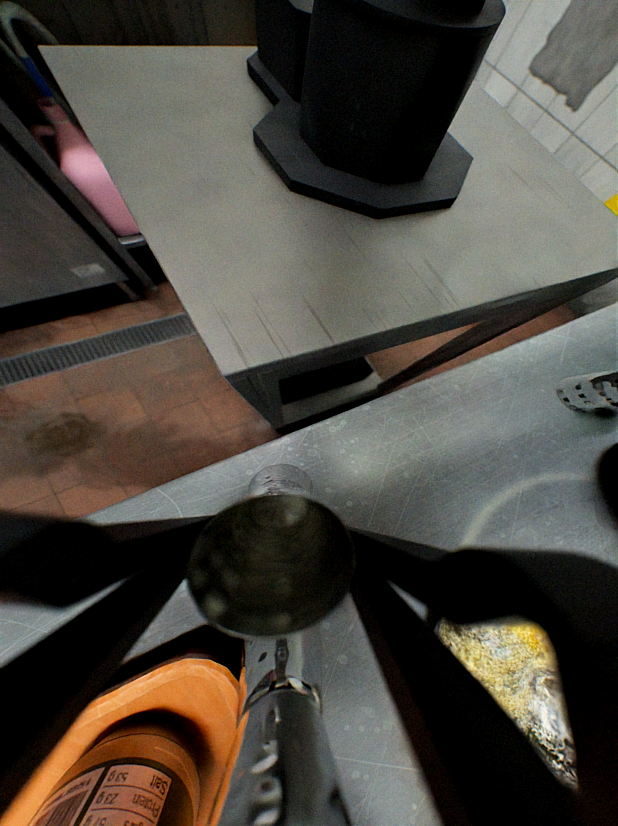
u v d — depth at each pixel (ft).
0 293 2.278
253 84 0.721
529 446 0.567
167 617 0.400
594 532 0.529
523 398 0.602
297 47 0.584
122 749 0.306
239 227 0.567
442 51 0.426
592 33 2.534
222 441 2.725
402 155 0.578
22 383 2.637
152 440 2.639
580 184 0.785
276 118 0.646
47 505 2.361
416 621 0.168
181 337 2.999
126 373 2.802
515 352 0.638
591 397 0.557
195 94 0.677
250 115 0.681
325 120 0.542
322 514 0.290
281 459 0.490
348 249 0.589
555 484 0.549
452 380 0.591
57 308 2.915
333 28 0.431
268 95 0.700
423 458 0.527
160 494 0.447
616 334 0.701
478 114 0.826
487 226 0.674
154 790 0.278
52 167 1.743
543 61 2.867
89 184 1.961
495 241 0.661
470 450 0.546
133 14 2.075
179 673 0.309
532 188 0.748
